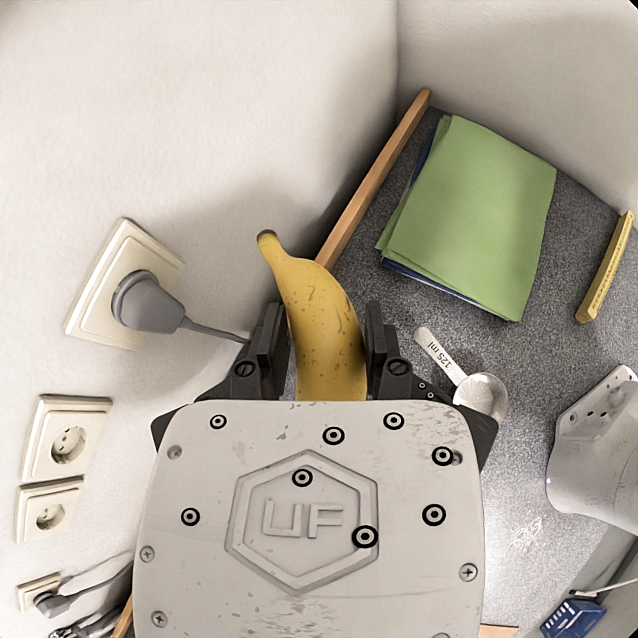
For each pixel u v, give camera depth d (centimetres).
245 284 37.1
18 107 7.6
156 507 7.7
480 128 38.8
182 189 21.2
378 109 44.4
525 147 41.7
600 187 36.4
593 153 32.1
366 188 40.0
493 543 31.4
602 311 34.8
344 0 21.4
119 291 18.6
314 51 23.8
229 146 22.9
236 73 18.6
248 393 12.7
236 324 39.9
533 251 34.2
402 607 5.2
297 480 8.3
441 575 5.8
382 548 6.5
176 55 13.7
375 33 30.0
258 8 15.5
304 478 8.3
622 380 31.4
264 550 6.8
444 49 33.4
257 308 43.2
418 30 32.2
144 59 12.1
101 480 26.3
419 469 8.2
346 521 7.3
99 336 19.4
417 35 33.3
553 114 31.9
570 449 29.0
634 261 34.8
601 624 51.2
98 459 24.9
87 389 20.9
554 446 32.5
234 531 7.1
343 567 6.2
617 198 35.0
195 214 23.9
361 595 5.6
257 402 10.5
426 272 36.4
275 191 32.6
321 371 16.0
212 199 24.7
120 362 23.5
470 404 35.9
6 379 13.2
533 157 36.6
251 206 30.2
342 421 9.7
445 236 36.3
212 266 29.5
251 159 26.2
